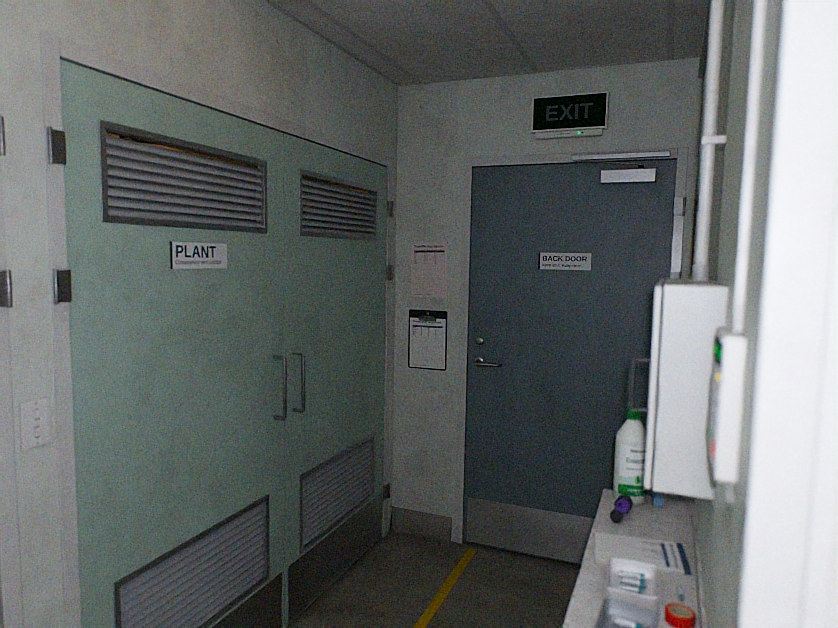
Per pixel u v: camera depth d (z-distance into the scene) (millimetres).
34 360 1477
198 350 1993
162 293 1839
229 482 2173
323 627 2586
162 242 1828
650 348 2913
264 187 2261
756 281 679
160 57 1783
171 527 1925
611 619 1089
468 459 3315
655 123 2822
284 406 2375
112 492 1709
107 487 1693
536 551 3211
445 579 2989
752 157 748
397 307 3400
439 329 3307
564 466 3118
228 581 2205
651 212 2861
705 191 1252
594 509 3078
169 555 1918
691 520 1508
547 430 3136
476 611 2723
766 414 561
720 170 1337
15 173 1410
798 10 525
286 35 2342
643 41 2557
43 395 1504
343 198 2820
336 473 2907
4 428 1411
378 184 3135
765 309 554
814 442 548
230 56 2059
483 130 3132
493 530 3293
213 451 2087
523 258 3108
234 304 2146
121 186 1687
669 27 2393
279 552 2487
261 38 2204
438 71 3022
